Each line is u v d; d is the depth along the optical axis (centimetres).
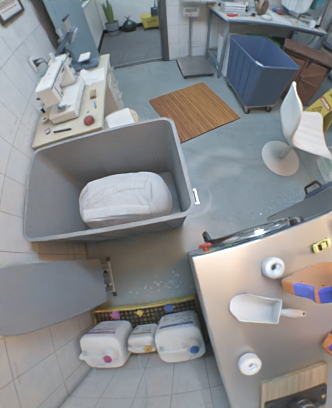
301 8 141.4
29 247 73.6
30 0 72.7
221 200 157.1
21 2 64.6
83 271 91.9
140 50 264.7
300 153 179.4
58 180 107.7
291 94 107.7
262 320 32.6
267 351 30.9
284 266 37.5
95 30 246.5
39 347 50.4
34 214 77.8
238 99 210.3
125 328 94.8
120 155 114.7
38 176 87.5
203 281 39.1
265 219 150.1
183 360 74.2
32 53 88.3
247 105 183.4
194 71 220.0
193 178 165.3
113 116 136.2
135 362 84.3
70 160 104.3
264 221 149.4
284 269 39.8
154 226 96.3
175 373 69.8
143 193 107.5
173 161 121.8
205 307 36.6
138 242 141.5
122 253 137.2
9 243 60.8
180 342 78.5
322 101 161.7
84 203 102.8
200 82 222.9
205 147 179.1
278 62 160.4
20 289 48.2
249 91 164.8
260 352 30.9
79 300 78.0
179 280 129.7
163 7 165.1
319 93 229.3
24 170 82.7
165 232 145.4
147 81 223.7
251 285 38.5
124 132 96.2
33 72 92.3
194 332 81.7
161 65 241.1
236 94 214.3
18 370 34.2
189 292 125.8
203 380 60.5
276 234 43.7
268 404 22.2
